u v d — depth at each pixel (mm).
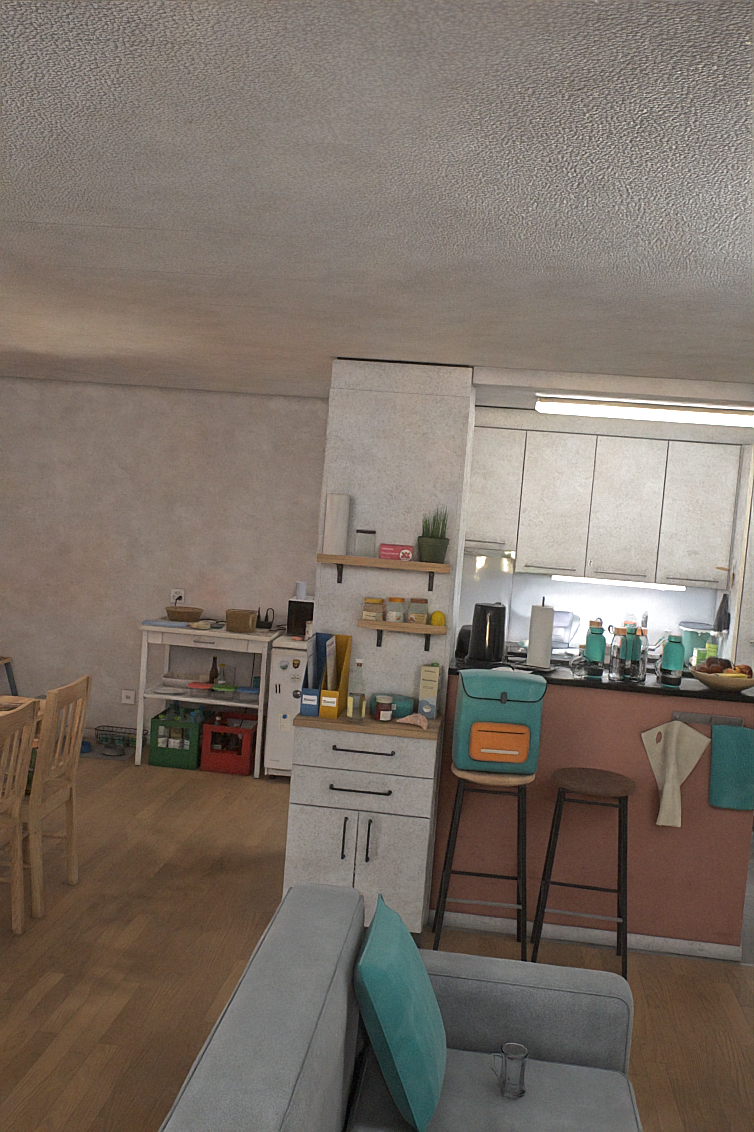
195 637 6606
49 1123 3060
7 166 1911
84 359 5531
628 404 5596
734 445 6374
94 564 7219
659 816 4351
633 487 6455
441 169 1726
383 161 1706
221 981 3980
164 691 6748
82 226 2357
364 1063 2708
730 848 4483
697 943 4517
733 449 6375
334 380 4511
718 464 6391
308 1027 2067
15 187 2057
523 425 6521
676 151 1551
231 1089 1832
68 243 2556
